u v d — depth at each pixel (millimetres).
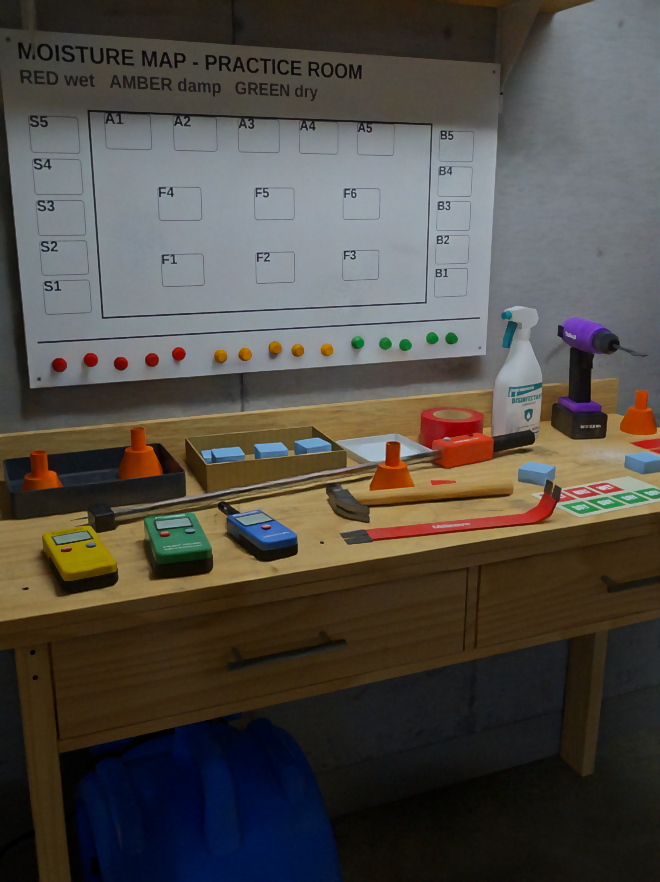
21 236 1399
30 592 1074
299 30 1507
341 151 1569
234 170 1503
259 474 1459
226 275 1545
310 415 1683
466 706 2055
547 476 1475
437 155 1643
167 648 1134
